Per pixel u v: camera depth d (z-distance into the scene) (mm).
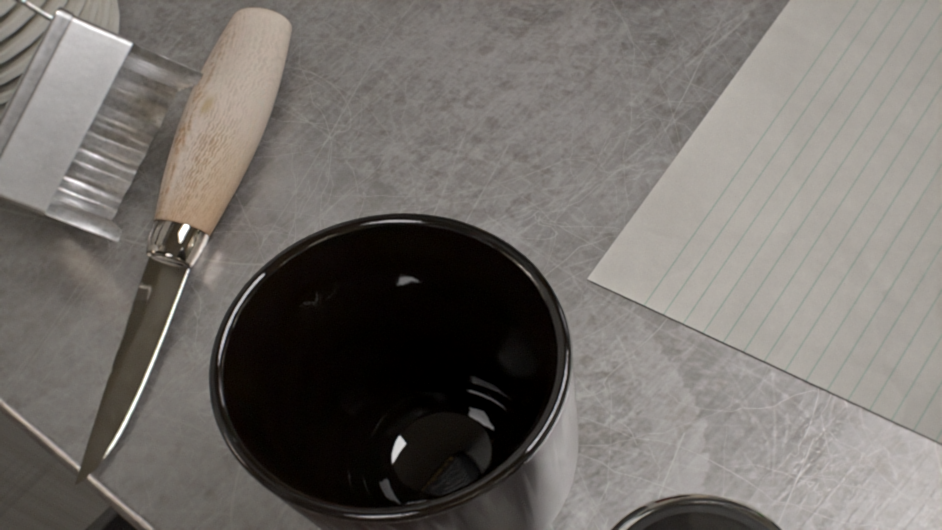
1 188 349
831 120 401
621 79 419
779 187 391
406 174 411
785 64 413
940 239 376
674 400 363
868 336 364
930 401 353
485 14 439
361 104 427
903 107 400
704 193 394
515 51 430
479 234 278
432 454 356
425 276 300
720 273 380
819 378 360
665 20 428
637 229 390
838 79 408
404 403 357
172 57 447
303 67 438
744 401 361
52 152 352
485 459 353
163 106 417
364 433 352
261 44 421
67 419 384
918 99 400
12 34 402
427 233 283
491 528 279
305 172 417
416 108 424
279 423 297
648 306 378
